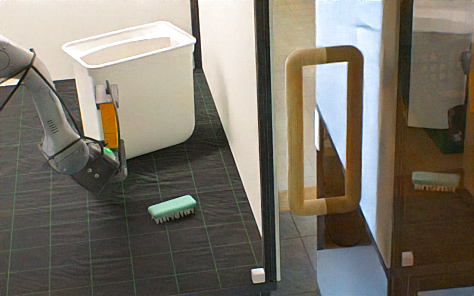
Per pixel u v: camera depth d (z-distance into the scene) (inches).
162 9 93.84
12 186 76.72
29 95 92.43
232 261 66.00
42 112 62.56
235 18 69.00
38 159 80.63
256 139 65.59
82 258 67.16
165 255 67.02
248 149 70.11
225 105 81.02
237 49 69.81
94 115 77.03
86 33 93.71
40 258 67.39
